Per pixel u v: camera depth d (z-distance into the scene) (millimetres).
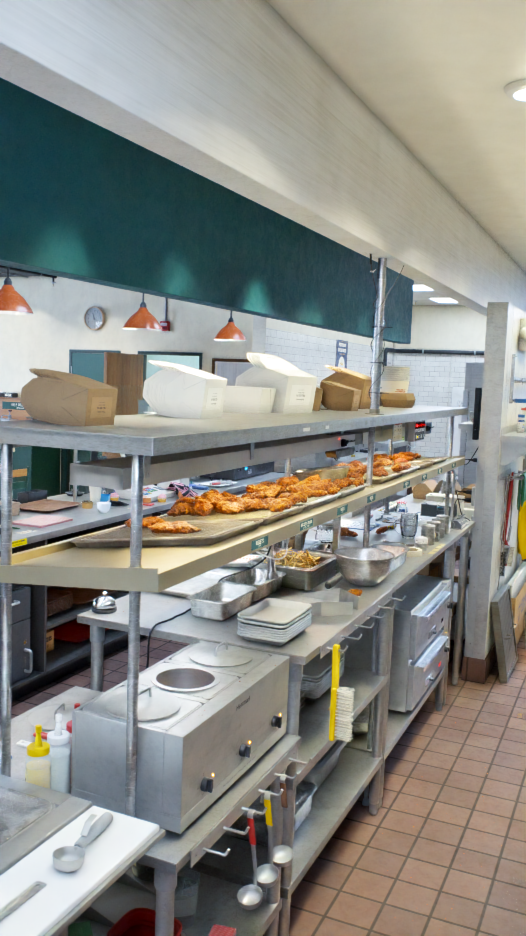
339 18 2133
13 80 1407
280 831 2423
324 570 3288
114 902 2411
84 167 2776
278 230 4263
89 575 1837
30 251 2567
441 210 3924
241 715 2123
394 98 2725
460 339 12883
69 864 1509
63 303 10905
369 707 3492
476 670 5041
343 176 2656
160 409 2499
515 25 2128
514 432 5268
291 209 2413
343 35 2239
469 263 4633
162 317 10315
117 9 1499
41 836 1638
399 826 3371
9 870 1524
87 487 5987
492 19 2099
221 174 2023
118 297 10553
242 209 3871
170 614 2780
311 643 2532
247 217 3925
